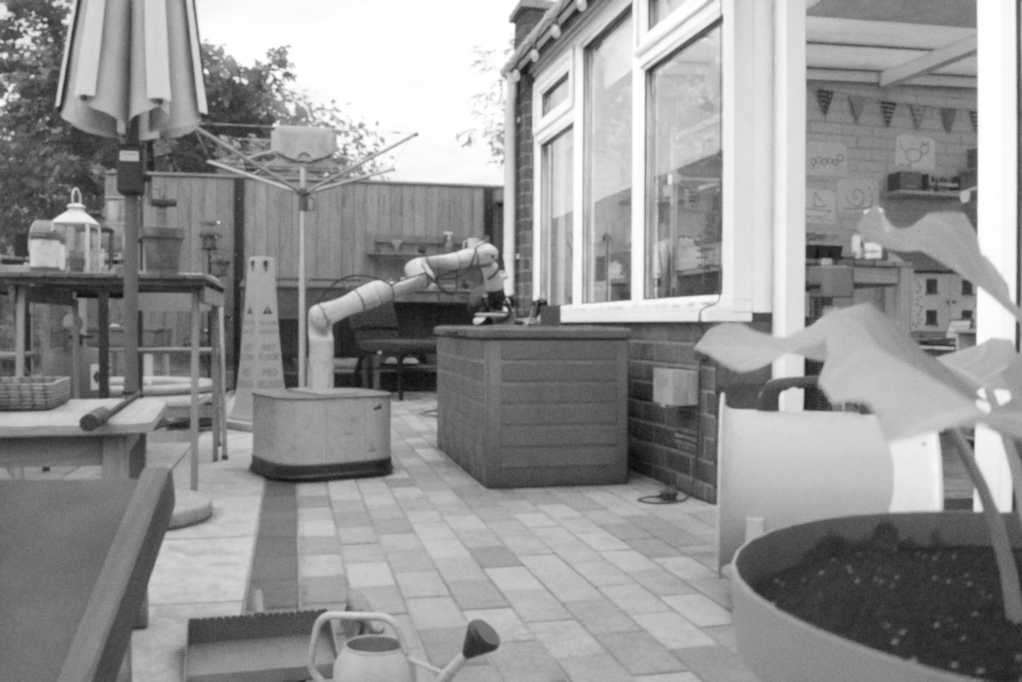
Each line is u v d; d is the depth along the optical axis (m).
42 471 3.493
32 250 2.896
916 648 0.376
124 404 1.565
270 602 1.884
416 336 8.288
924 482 1.687
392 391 7.578
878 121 5.945
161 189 7.769
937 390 0.279
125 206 2.640
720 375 2.958
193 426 2.994
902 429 0.240
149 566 0.649
